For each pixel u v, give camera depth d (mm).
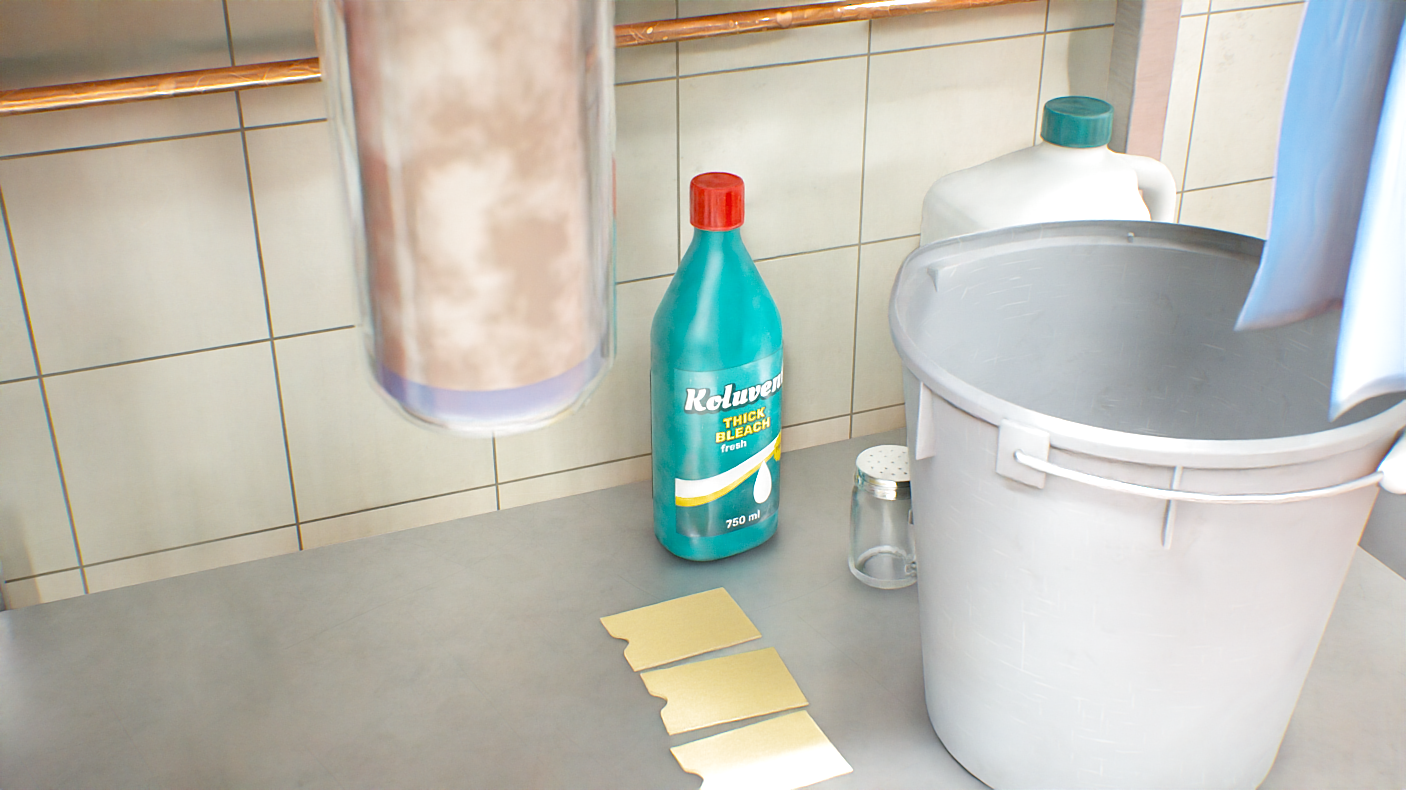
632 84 1166
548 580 1126
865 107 1245
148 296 1104
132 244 1084
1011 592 852
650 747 973
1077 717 873
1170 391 1022
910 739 979
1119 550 804
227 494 1191
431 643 1063
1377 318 588
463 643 1063
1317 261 630
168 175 1073
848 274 1307
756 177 1237
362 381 1191
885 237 1305
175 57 1042
